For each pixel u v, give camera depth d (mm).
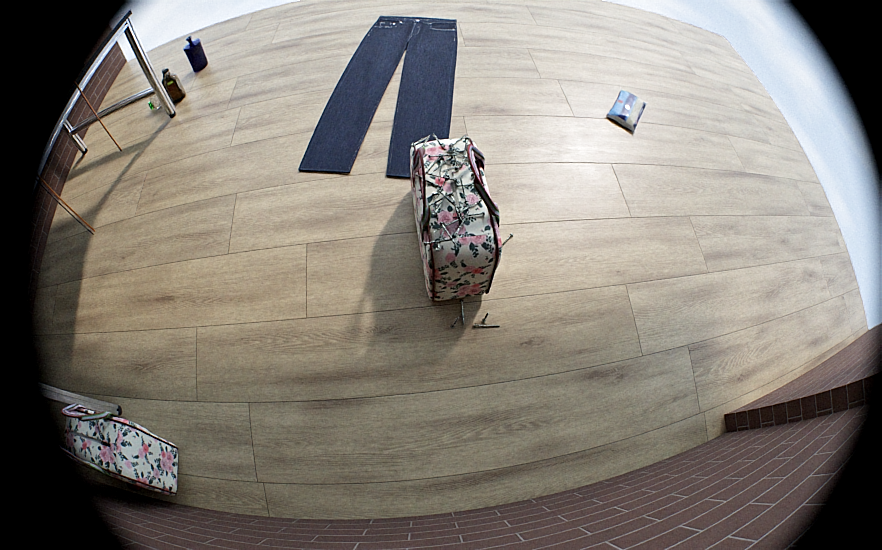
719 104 1743
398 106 1457
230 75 1527
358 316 1154
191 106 1444
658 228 1356
